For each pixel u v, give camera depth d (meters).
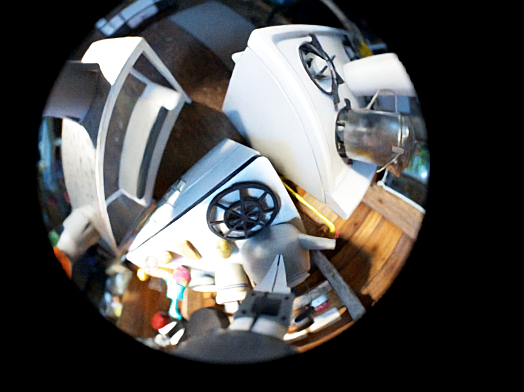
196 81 0.848
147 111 0.596
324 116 0.212
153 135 0.662
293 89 0.177
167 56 0.680
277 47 0.144
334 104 0.190
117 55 0.098
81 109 0.094
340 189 0.277
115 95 0.167
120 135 0.834
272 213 0.258
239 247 0.297
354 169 0.269
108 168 0.891
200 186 0.329
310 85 0.183
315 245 0.180
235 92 0.432
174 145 1.002
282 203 0.265
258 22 0.626
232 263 0.321
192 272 0.328
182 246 0.244
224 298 0.186
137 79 0.689
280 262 0.153
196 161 1.088
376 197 0.205
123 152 0.636
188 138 1.008
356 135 0.160
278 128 0.364
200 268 0.320
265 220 0.273
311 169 0.331
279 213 0.275
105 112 0.160
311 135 0.231
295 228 0.275
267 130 0.461
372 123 0.109
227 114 0.901
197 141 1.032
